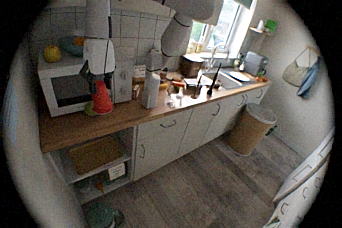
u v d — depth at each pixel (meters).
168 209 1.327
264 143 2.384
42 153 0.584
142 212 1.263
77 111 0.793
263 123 1.694
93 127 0.727
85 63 0.421
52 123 0.688
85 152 1.058
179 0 0.389
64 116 0.742
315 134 2.070
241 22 1.949
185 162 1.788
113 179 1.217
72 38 0.764
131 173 1.242
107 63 0.466
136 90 0.950
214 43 1.895
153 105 0.946
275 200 1.478
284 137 2.497
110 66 0.483
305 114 2.148
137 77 1.141
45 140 0.604
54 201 0.508
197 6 0.400
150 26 1.133
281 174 1.905
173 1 0.394
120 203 1.284
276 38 2.205
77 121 0.735
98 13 0.370
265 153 2.192
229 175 1.756
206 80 1.518
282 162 2.100
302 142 2.269
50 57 0.593
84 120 0.751
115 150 1.129
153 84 0.845
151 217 1.244
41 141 0.594
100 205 0.967
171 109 0.988
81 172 0.933
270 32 2.086
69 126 0.698
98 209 0.924
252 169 1.893
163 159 1.416
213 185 1.611
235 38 2.092
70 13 0.771
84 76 0.424
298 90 2.096
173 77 1.302
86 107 0.737
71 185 1.045
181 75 1.462
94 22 0.378
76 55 0.708
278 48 2.229
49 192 0.489
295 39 1.975
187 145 1.569
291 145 2.421
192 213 1.335
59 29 0.787
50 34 0.772
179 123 1.185
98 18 0.378
